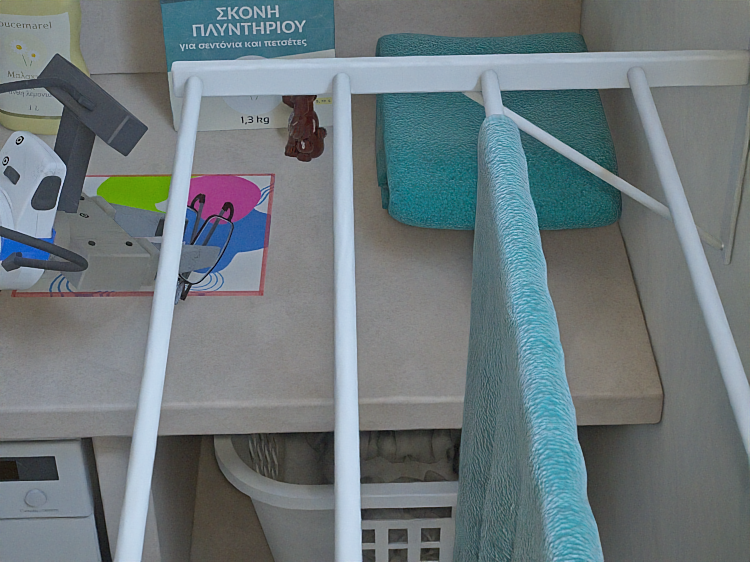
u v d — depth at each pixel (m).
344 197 0.920
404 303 1.499
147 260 1.319
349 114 1.002
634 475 1.561
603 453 1.755
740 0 1.096
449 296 1.507
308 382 1.406
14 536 1.528
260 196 1.646
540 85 1.051
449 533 1.604
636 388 1.394
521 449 0.777
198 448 1.933
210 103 1.738
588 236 1.586
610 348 1.440
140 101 1.817
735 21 1.112
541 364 0.781
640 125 1.485
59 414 1.387
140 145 1.738
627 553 1.613
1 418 1.388
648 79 1.050
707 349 1.224
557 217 1.454
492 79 1.032
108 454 1.458
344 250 0.877
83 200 1.374
